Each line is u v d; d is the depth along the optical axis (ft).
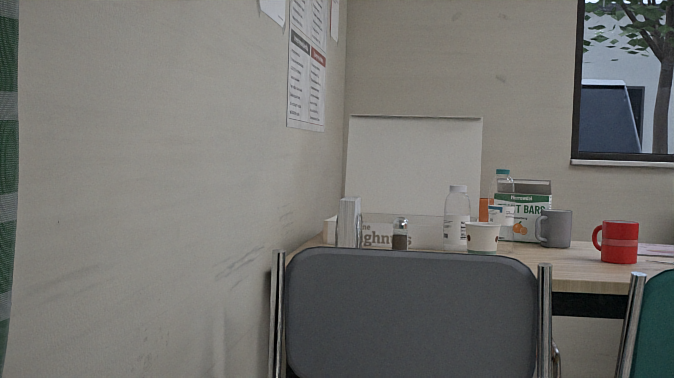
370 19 10.093
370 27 10.098
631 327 3.863
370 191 7.787
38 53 2.304
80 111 2.592
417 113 10.083
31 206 2.296
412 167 7.747
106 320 2.864
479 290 4.169
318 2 7.629
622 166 9.840
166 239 3.486
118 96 2.899
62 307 2.515
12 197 1.623
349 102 10.171
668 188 9.793
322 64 8.051
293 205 6.688
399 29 10.059
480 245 5.724
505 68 9.939
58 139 2.447
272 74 5.629
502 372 4.252
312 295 4.329
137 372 3.193
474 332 4.227
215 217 4.270
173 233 3.579
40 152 2.337
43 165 2.358
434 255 4.174
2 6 1.573
